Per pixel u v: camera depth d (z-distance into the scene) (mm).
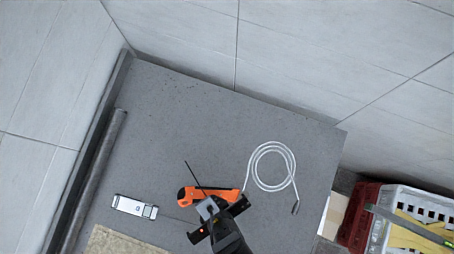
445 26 444
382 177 1653
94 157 931
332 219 1603
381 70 629
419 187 1569
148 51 1019
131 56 983
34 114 671
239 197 936
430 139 890
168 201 940
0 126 585
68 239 892
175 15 713
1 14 503
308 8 523
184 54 933
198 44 828
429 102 683
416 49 521
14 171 666
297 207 923
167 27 791
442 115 719
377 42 544
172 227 929
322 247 1738
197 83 989
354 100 822
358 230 1574
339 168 1798
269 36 660
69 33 694
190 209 936
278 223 931
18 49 565
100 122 930
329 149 961
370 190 1558
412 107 737
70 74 751
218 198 868
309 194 943
